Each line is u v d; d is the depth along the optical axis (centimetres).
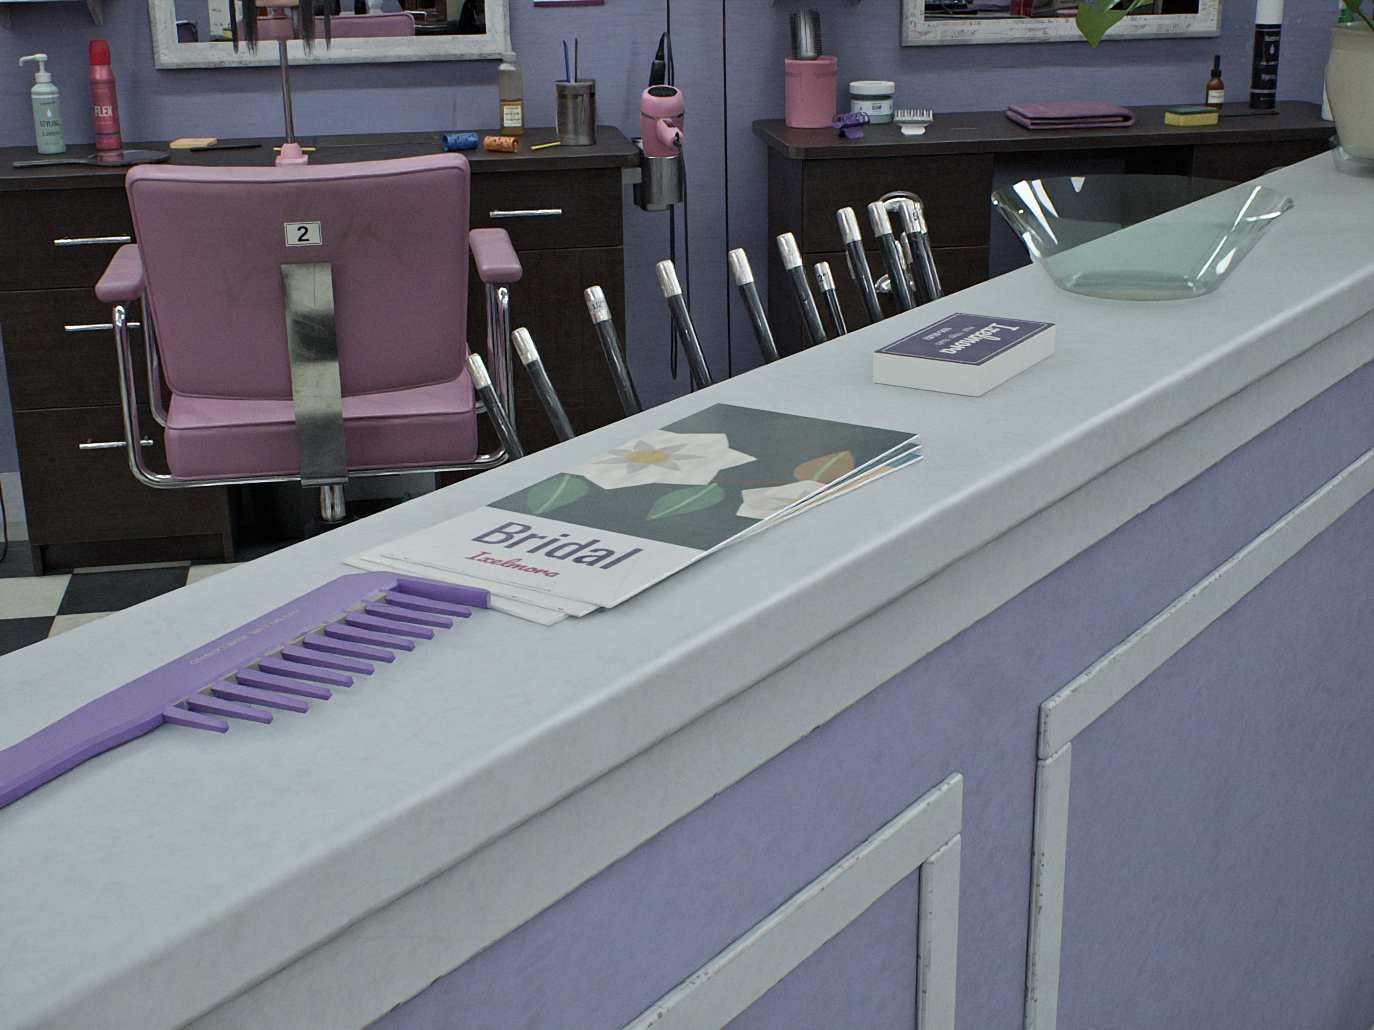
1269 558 109.1
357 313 283.3
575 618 60.3
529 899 57.2
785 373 88.3
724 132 418.4
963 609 77.7
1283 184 135.6
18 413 382.3
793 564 64.6
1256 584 108.0
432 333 289.1
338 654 57.3
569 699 54.6
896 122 402.0
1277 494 110.1
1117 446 83.0
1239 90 443.9
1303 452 112.7
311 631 58.2
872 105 415.3
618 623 59.8
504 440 127.0
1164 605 98.4
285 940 46.3
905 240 140.2
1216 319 97.2
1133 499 90.5
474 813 51.4
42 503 388.8
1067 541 85.0
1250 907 120.6
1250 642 111.0
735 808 67.3
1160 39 437.1
